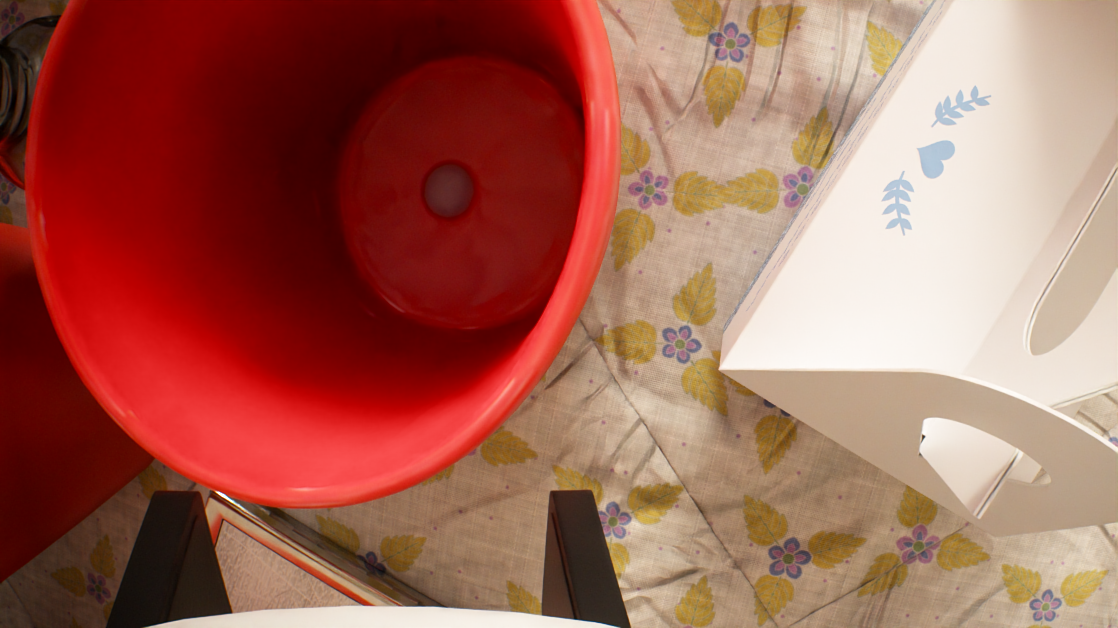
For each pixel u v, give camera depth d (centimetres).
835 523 21.5
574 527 7.1
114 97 11.3
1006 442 9.2
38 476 13.4
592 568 6.7
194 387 12.2
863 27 19.9
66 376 14.5
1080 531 22.2
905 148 13.6
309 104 16.6
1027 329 11.1
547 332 10.8
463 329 19.5
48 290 10.3
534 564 21.2
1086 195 11.5
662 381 20.8
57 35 9.8
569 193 19.3
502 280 19.4
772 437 21.2
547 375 20.6
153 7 11.1
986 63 13.2
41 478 13.5
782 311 14.0
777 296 14.1
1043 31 12.8
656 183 20.1
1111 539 22.2
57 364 14.2
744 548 21.6
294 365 14.7
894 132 13.7
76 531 20.5
